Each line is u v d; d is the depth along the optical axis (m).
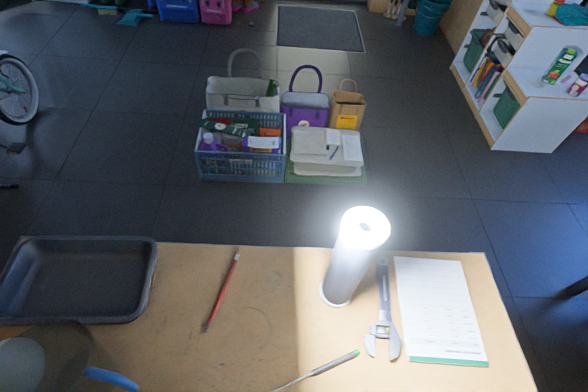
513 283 1.735
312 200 1.956
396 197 2.018
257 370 0.589
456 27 3.082
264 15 3.258
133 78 2.512
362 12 3.461
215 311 0.639
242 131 1.893
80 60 2.597
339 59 2.885
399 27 3.326
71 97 2.333
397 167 2.167
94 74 2.506
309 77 2.690
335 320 0.652
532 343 1.558
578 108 2.067
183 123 2.260
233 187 1.969
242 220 1.838
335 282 0.590
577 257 1.861
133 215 1.804
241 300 0.661
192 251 0.716
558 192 2.146
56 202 1.816
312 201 1.952
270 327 0.635
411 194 2.041
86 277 0.661
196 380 0.573
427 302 0.683
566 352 1.546
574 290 1.687
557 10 2.035
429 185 2.096
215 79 2.084
